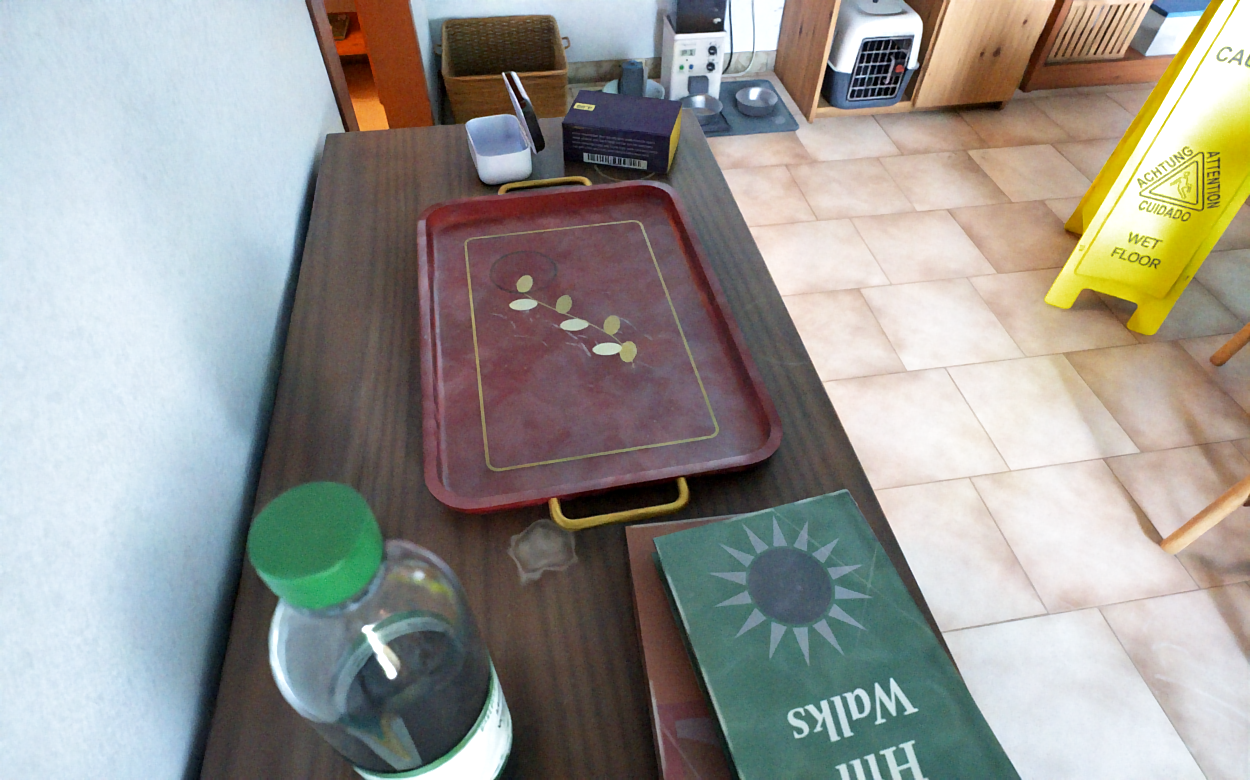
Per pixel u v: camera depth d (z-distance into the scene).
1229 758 1.207
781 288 1.990
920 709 0.368
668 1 2.610
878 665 0.382
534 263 0.673
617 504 0.503
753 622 0.397
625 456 0.527
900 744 0.357
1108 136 2.565
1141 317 1.868
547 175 0.777
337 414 0.553
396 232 0.706
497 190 0.757
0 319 0.303
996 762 0.352
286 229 0.694
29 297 0.323
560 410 0.555
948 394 1.739
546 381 0.575
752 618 0.399
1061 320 1.920
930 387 1.753
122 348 0.391
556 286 0.652
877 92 2.625
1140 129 1.828
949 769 0.349
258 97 0.660
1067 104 2.719
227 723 0.404
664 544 0.428
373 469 0.520
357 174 0.773
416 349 0.601
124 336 0.395
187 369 0.462
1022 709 1.255
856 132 2.559
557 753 0.396
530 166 0.761
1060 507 1.530
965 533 1.486
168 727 0.391
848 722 0.363
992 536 1.482
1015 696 1.269
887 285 2.007
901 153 2.470
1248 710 1.259
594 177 0.776
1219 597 1.399
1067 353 1.838
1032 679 1.289
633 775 0.390
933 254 2.101
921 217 2.223
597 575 0.467
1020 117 2.648
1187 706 1.262
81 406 0.350
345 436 0.539
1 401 0.298
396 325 0.619
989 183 2.353
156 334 0.429
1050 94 2.770
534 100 2.307
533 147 0.737
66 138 0.364
